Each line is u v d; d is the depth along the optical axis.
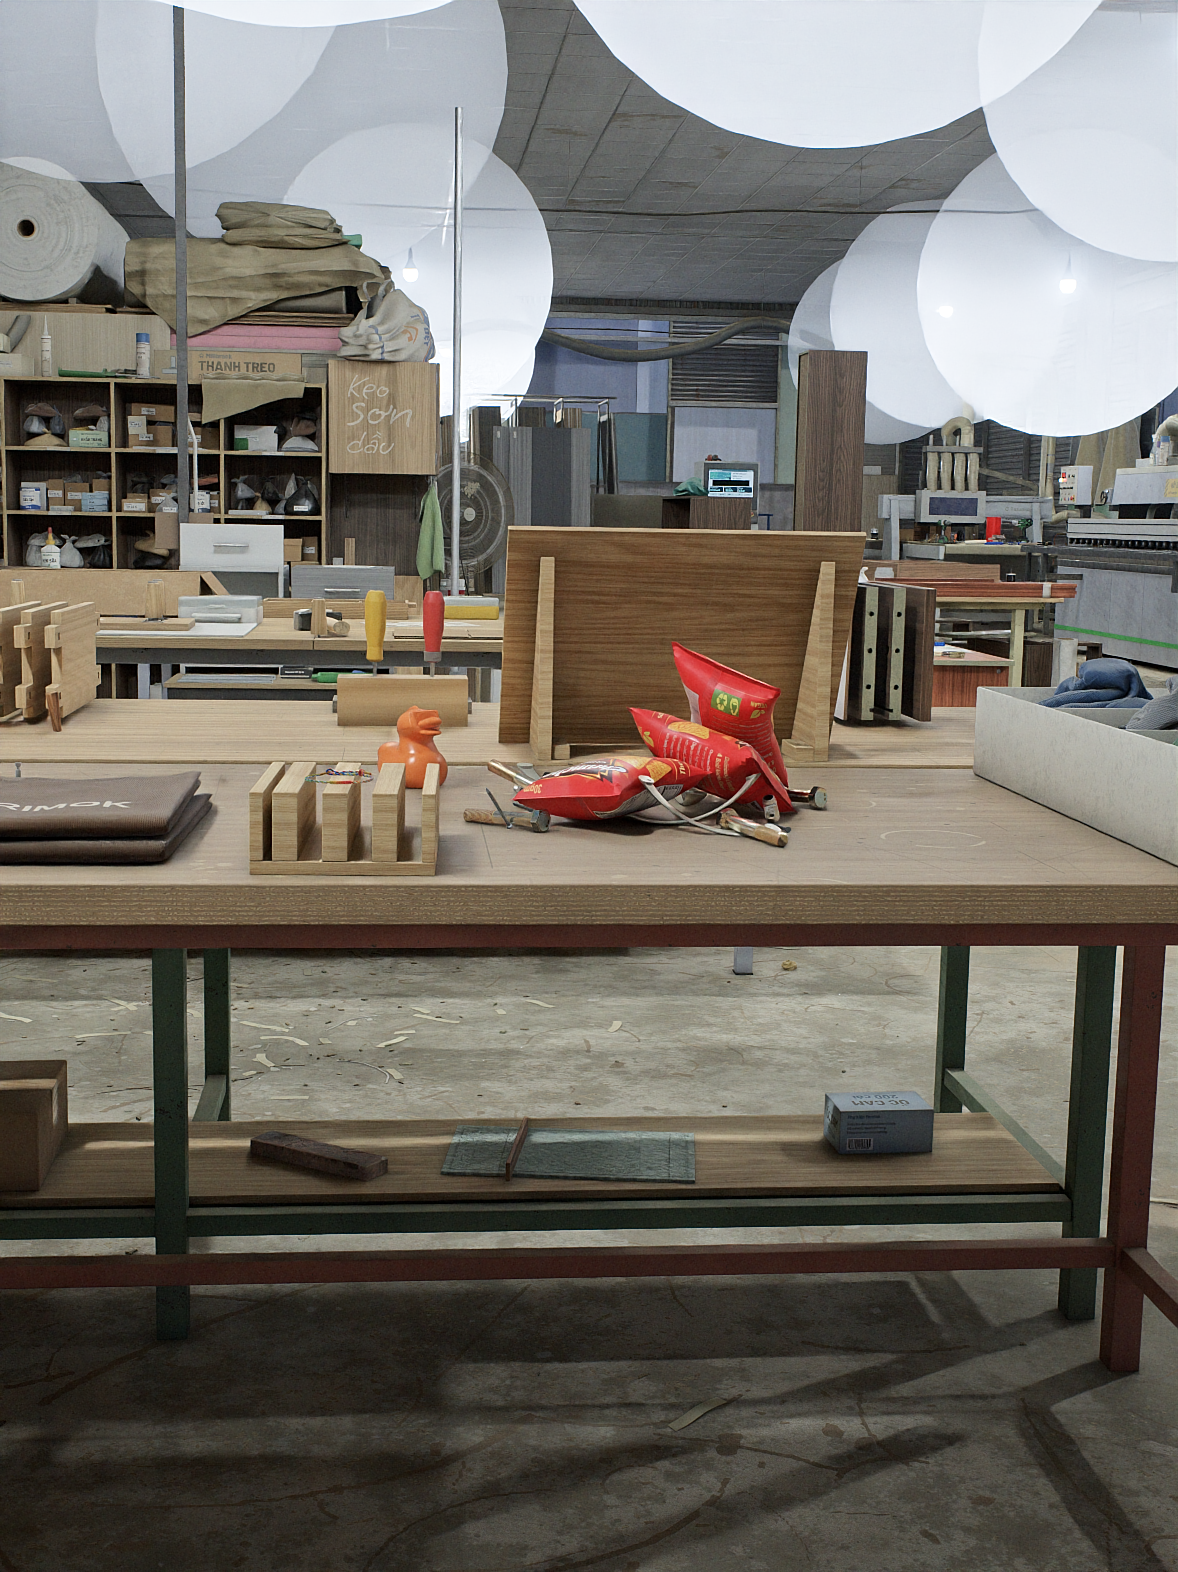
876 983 4.509
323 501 9.608
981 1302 2.673
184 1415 2.294
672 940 1.669
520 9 12.128
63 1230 2.472
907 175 17.651
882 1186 2.613
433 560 10.031
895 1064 3.838
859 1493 2.141
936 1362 2.479
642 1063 3.811
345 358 9.693
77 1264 2.317
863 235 21.403
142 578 4.979
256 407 9.791
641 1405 2.343
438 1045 3.912
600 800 1.851
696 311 28.144
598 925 1.661
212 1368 2.421
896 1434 2.281
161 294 9.919
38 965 4.528
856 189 18.462
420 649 4.338
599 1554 2.005
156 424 9.779
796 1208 2.563
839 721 2.953
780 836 1.802
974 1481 2.172
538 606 2.416
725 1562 1.994
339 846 1.619
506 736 2.579
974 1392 2.395
